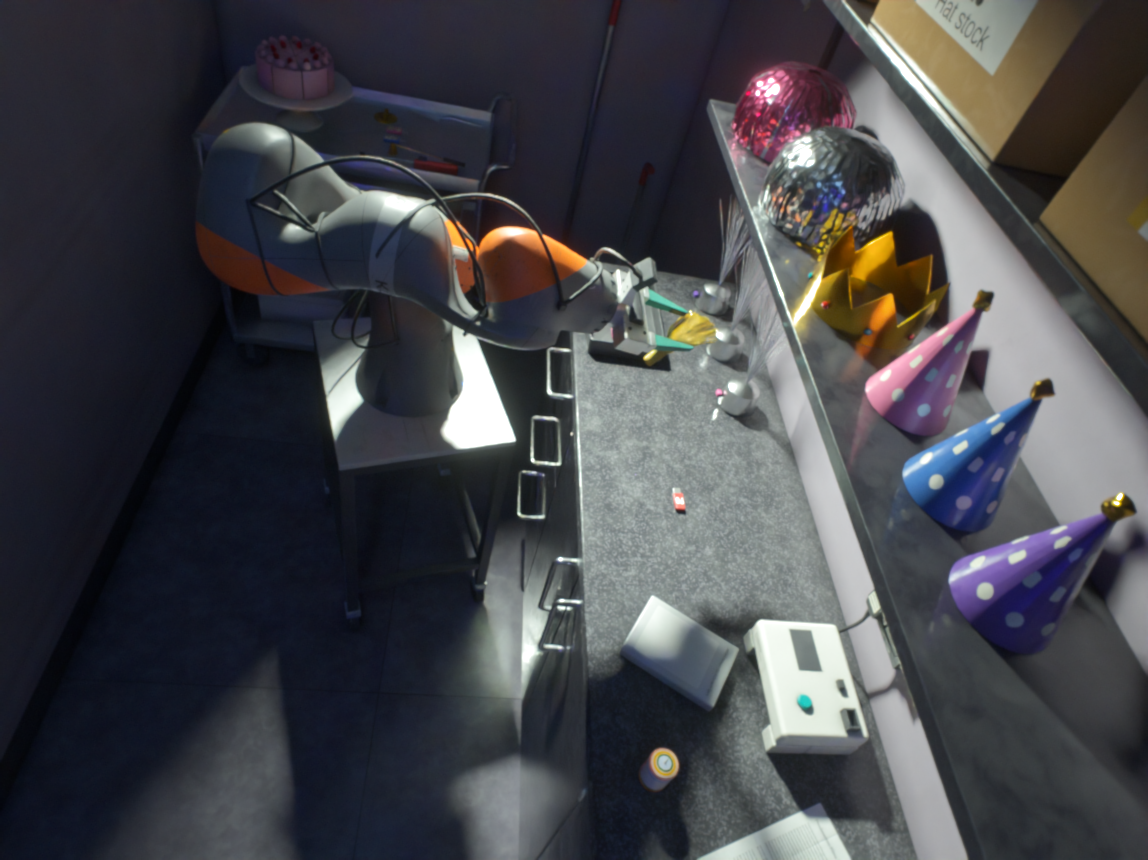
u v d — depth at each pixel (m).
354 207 0.951
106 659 1.769
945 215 1.086
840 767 1.049
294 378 2.508
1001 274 0.958
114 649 1.789
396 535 2.177
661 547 1.247
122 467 1.917
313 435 2.362
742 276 1.868
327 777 1.700
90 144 1.577
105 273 1.709
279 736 1.737
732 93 2.105
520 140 2.534
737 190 1.238
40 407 1.502
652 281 1.012
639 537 1.251
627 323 1.071
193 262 2.247
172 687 1.759
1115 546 0.751
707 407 1.515
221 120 2.009
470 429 1.580
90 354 1.683
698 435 1.453
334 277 0.970
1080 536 0.625
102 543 1.851
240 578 1.982
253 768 1.679
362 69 2.333
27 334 1.428
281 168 0.943
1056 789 0.598
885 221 1.113
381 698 1.848
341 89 2.048
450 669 1.937
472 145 2.215
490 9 2.218
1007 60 0.643
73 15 1.455
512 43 2.294
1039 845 0.563
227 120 2.015
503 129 2.502
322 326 1.697
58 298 1.523
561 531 1.498
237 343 2.561
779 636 1.100
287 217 0.922
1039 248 0.563
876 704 1.117
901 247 1.189
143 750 1.655
